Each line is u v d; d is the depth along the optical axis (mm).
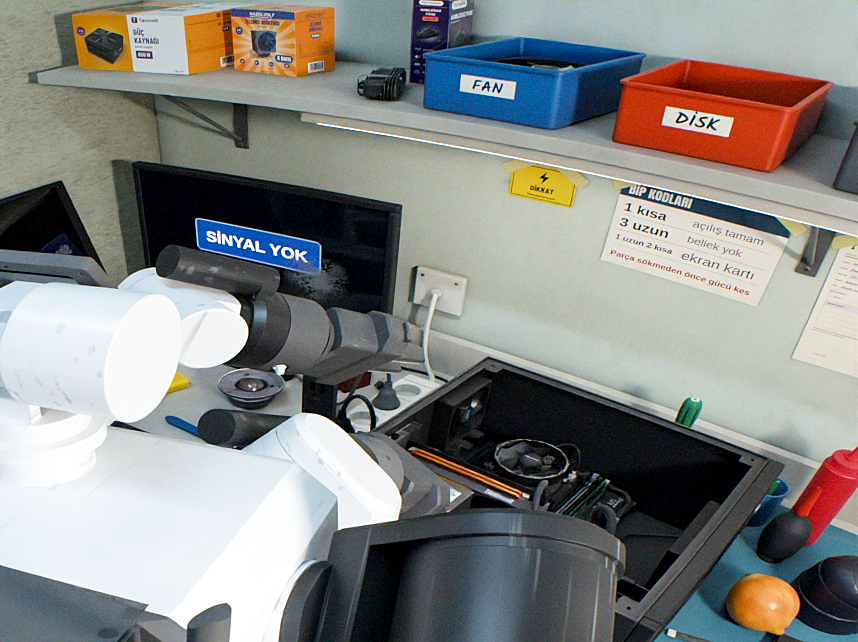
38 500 391
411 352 816
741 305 951
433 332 1330
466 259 1204
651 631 702
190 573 342
